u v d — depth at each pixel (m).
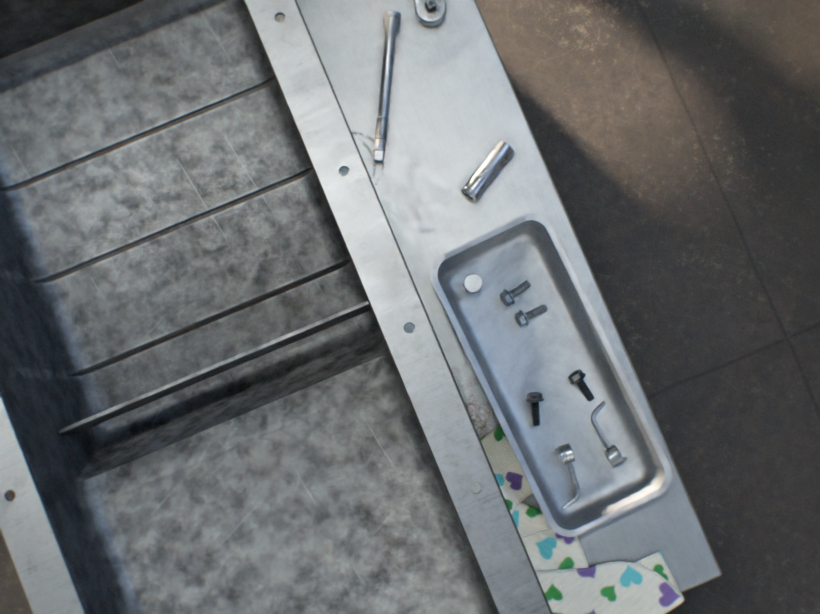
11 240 0.968
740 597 1.767
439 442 0.790
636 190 1.815
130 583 0.866
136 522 0.871
